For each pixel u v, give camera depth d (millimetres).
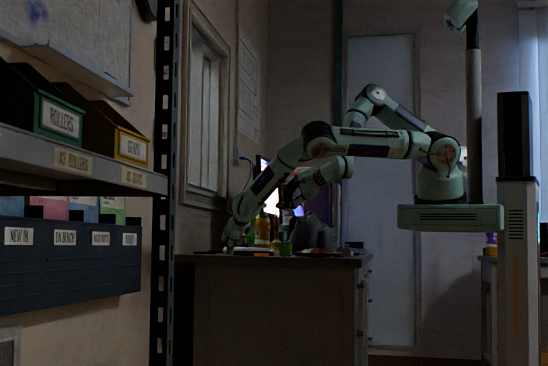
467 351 4883
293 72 5337
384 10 5209
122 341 2436
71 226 1877
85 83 2115
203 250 3512
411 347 4985
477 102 2667
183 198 3095
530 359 2416
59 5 1938
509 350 2443
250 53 4704
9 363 1190
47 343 1897
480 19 5038
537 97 4845
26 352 1786
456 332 4911
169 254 1230
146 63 2685
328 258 2702
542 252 4401
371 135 2450
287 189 2878
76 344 2075
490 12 5025
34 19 1798
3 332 1175
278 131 5329
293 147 2478
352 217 5191
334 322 2694
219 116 3948
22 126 806
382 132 2465
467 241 4941
